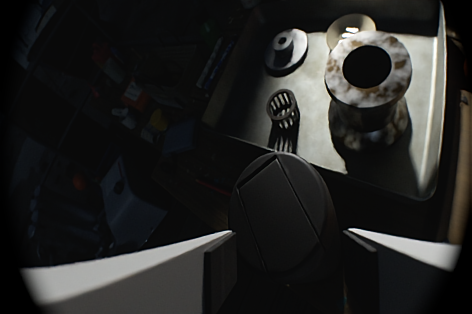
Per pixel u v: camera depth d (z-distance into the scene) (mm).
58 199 1299
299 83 408
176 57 1062
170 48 1024
